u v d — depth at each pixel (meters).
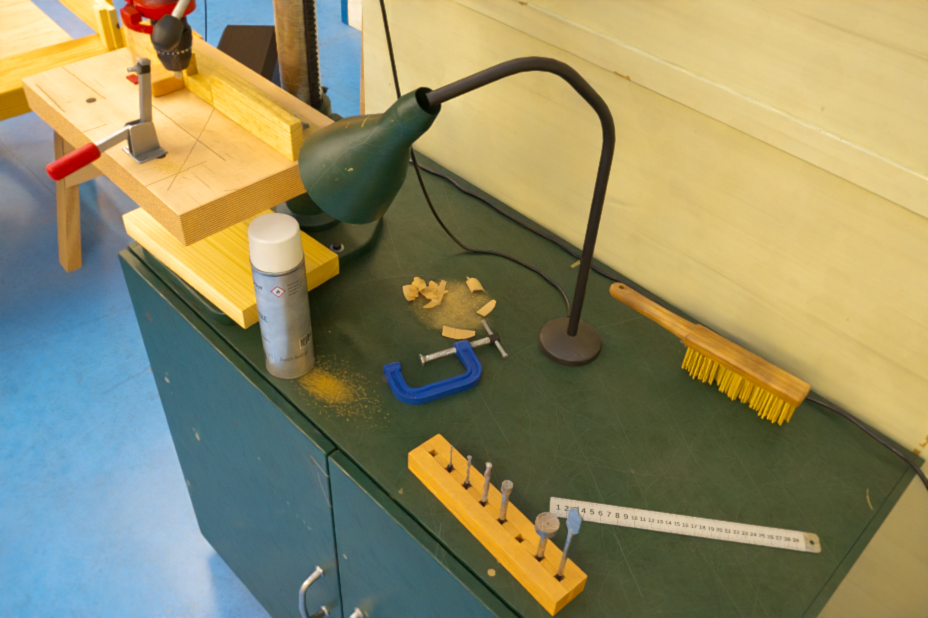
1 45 2.268
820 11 0.896
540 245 1.331
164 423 2.093
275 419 1.075
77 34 3.757
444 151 1.493
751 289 1.138
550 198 1.348
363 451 1.002
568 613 0.859
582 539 0.927
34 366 2.211
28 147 3.021
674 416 1.073
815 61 0.926
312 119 1.043
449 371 1.111
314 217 1.284
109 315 2.376
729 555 0.921
